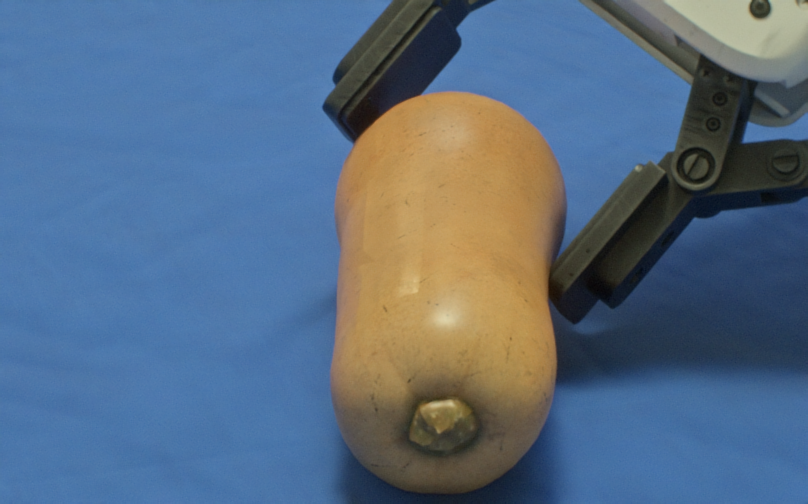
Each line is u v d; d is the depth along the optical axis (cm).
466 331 42.3
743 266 56.7
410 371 42.1
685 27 48.6
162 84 69.2
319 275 55.1
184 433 46.7
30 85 68.6
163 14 76.6
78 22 75.4
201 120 66.0
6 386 48.4
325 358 50.5
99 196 59.7
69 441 46.1
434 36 52.1
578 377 50.0
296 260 55.9
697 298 54.6
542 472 45.6
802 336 52.6
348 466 45.5
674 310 53.8
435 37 52.2
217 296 53.6
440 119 50.0
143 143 63.9
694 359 51.2
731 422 48.1
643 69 72.6
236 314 52.6
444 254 44.5
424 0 51.2
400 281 43.8
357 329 43.4
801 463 46.4
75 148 63.3
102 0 78.1
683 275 55.9
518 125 50.6
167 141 64.1
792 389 49.8
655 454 46.5
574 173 62.8
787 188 49.2
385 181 48.8
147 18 76.1
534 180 49.5
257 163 62.6
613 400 48.9
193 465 45.3
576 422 47.8
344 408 43.0
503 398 42.2
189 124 65.6
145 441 46.2
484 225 46.1
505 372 42.2
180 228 57.7
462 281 43.4
